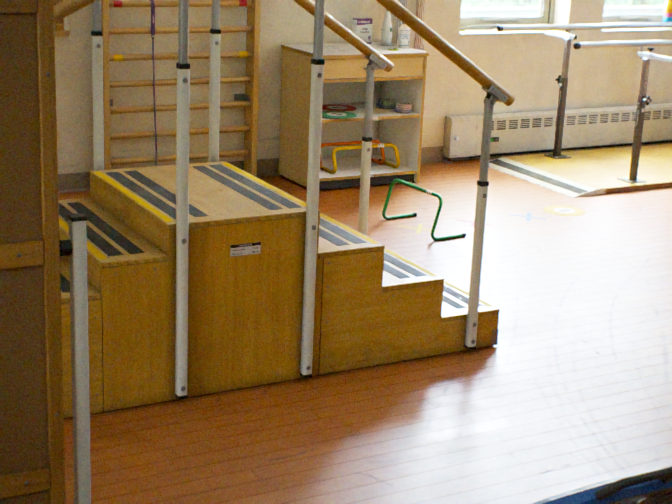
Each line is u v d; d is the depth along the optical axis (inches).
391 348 173.23
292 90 274.22
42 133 78.10
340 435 150.46
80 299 82.61
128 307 151.49
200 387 159.66
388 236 238.67
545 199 273.70
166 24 262.82
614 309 201.60
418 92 277.79
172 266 152.91
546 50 314.59
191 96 270.15
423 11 289.88
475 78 166.32
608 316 198.06
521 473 142.59
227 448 145.65
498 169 301.10
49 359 82.55
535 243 238.29
